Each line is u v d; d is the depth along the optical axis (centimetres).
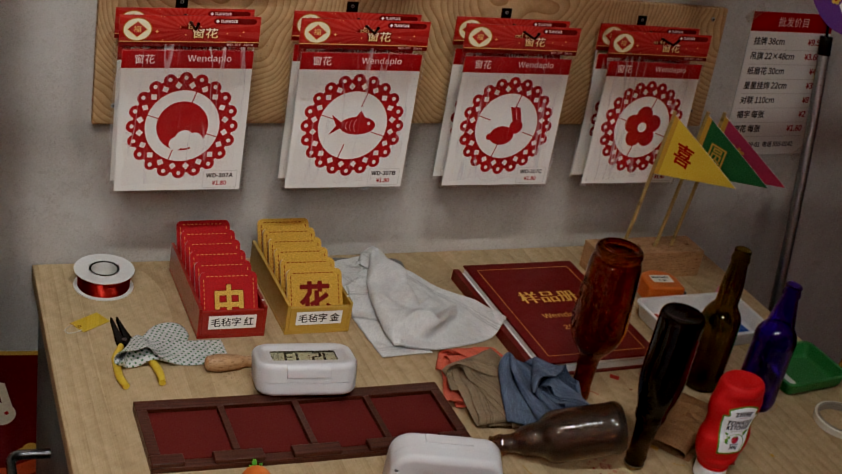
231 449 139.8
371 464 140.3
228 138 167.5
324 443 141.2
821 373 164.9
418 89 177.8
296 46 166.9
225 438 141.8
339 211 186.6
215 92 163.8
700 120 192.0
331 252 189.9
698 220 204.0
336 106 168.7
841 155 205.1
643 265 188.9
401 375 158.8
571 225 197.9
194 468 136.6
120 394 150.0
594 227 199.3
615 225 200.1
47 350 159.3
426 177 187.1
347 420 146.9
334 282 168.5
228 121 166.2
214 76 162.6
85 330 163.1
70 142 171.6
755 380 134.6
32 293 182.0
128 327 165.0
